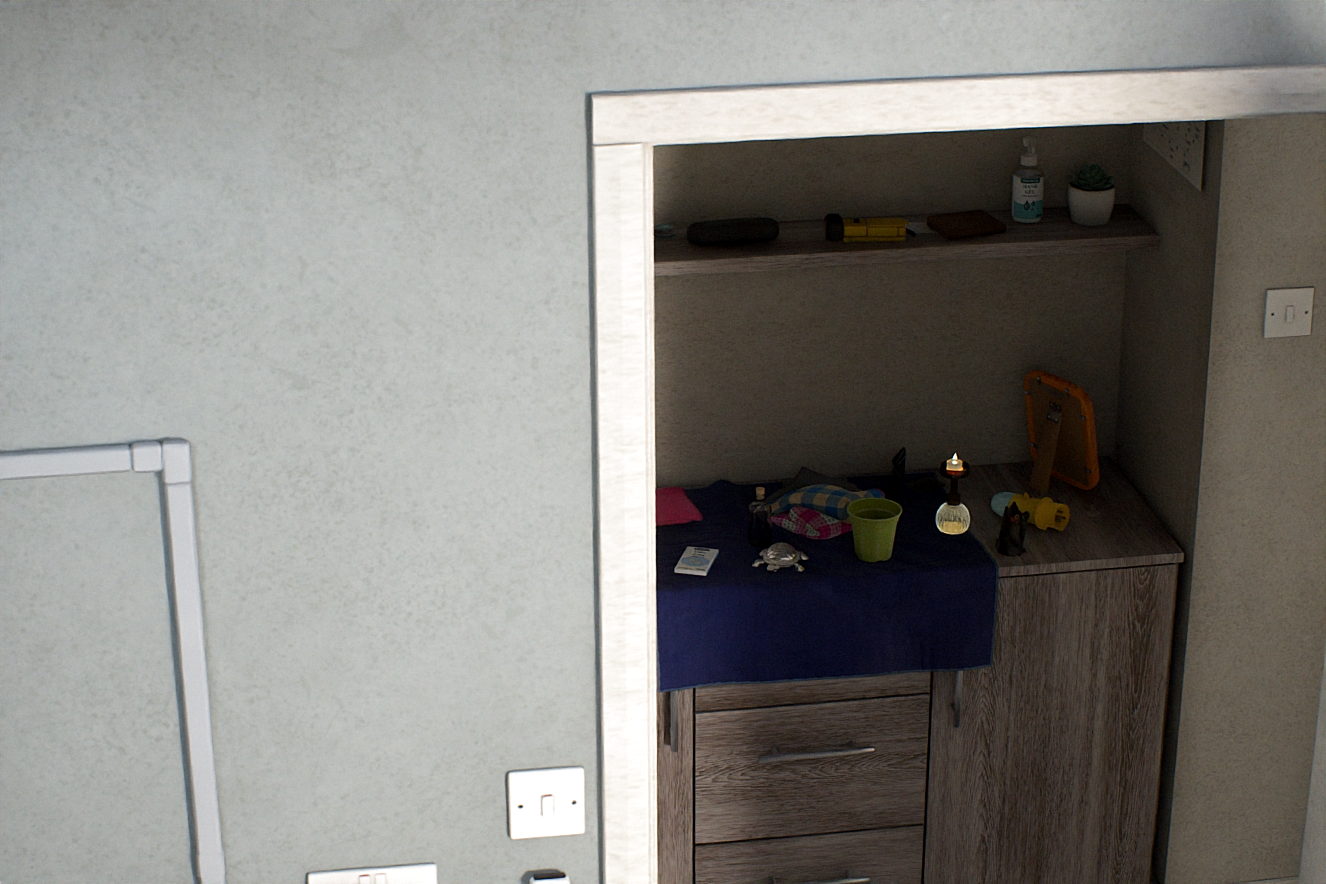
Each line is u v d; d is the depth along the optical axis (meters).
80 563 2.899
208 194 2.761
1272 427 4.581
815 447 4.978
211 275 2.795
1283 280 4.477
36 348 2.799
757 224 4.668
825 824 4.775
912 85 2.802
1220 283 4.464
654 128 2.785
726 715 4.663
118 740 2.986
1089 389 5.008
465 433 2.901
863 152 4.770
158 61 2.701
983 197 4.833
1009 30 2.808
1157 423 4.804
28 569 2.893
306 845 3.068
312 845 3.069
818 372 4.921
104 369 2.818
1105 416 5.033
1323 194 4.427
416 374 2.867
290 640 2.967
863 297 4.877
